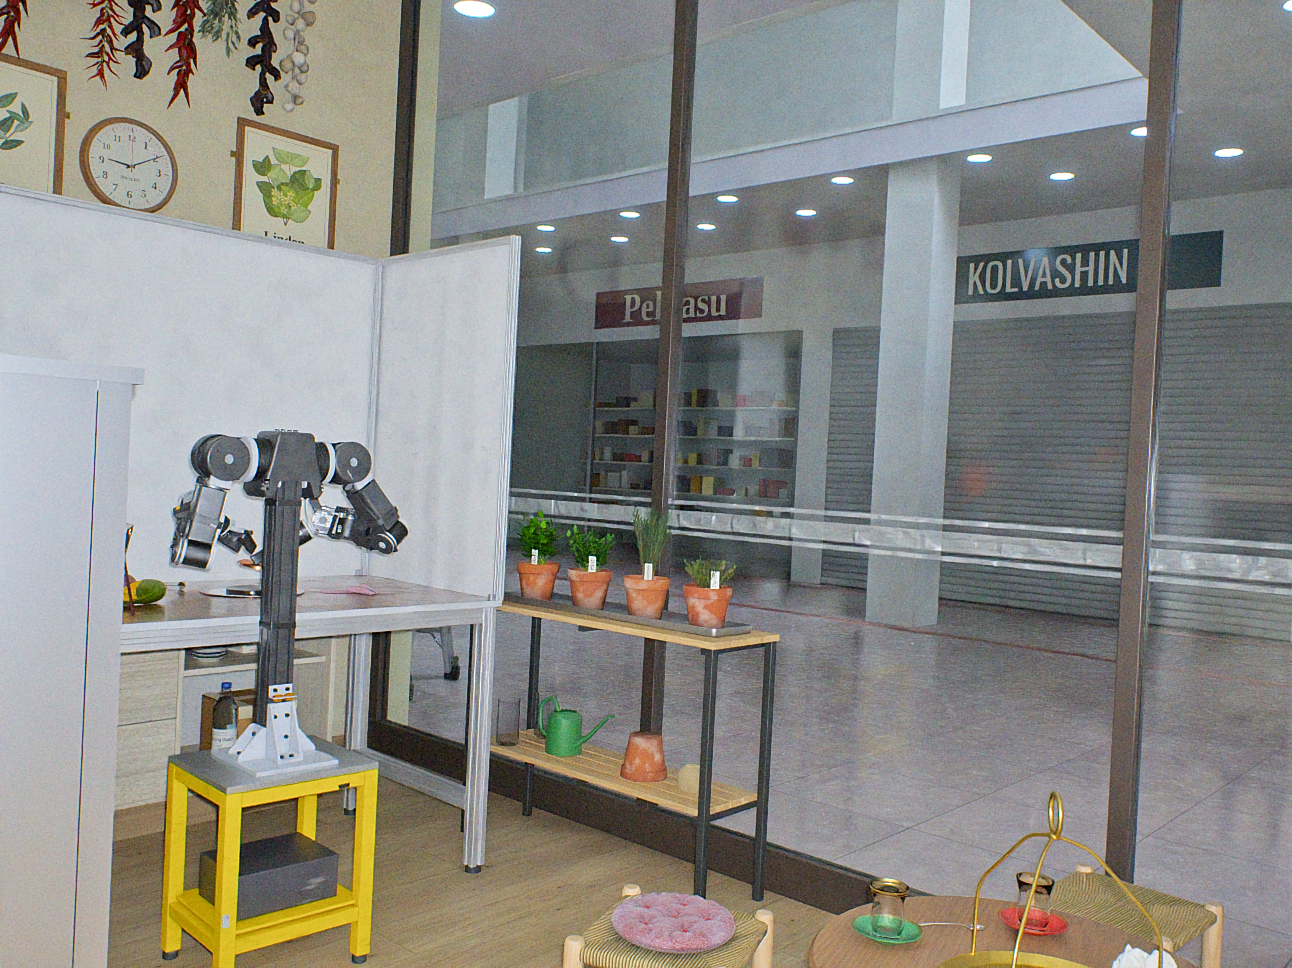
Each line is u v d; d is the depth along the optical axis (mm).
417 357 3530
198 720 3950
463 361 3362
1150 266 2503
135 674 3272
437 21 4606
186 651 3743
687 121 3472
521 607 3383
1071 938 1815
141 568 3170
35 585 1292
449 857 3304
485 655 3176
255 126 4010
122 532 1364
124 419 1359
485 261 3298
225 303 3317
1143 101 7868
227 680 4025
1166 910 2275
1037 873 1495
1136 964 1660
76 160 3577
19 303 2913
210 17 3812
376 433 3685
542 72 5642
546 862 3303
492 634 3191
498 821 3659
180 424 3237
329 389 3580
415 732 4310
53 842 1320
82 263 3022
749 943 2008
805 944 2813
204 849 3270
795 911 3024
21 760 1289
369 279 3670
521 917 2893
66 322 3000
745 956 1964
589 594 3331
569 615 3256
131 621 2475
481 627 3171
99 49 3577
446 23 5071
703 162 10573
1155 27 2508
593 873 3232
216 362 3307
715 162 10475
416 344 3536
